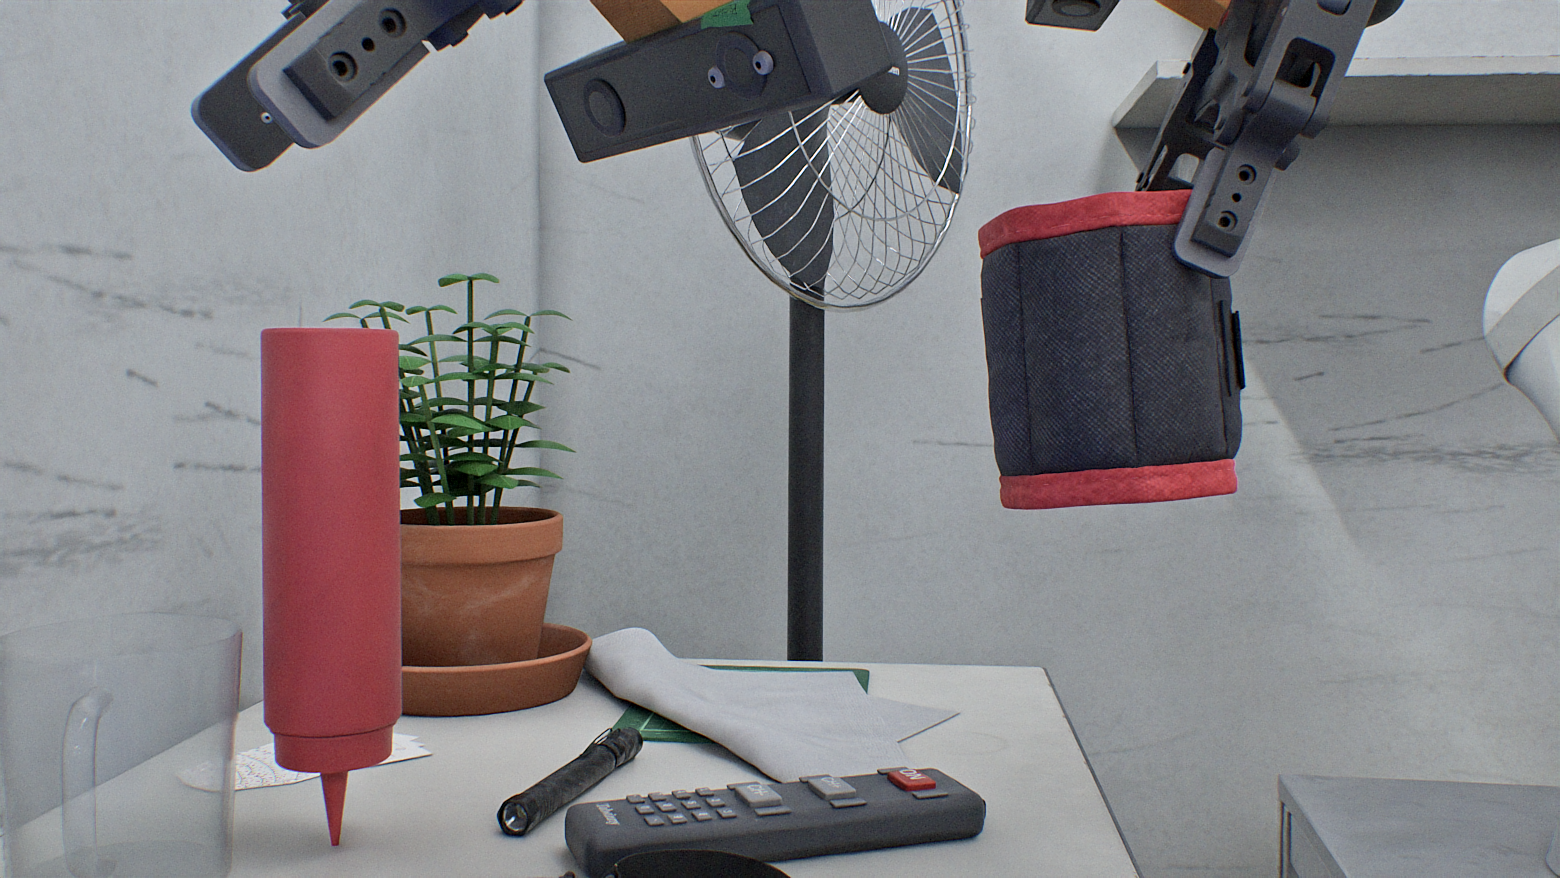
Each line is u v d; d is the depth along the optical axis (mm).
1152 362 455
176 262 838
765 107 376
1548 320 858
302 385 538
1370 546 1603
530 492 1640
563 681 815
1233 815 1627
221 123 340
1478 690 1598
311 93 309
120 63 776
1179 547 1621
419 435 813
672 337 1663
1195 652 1624
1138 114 1519
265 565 551
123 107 779
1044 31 1613
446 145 1330
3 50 675
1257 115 437
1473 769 1602
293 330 538
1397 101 1438
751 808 561
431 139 1287
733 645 1670
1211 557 1618
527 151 1615
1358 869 859
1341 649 1609
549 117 1667
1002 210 1625
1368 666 1608
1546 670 1591
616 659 827
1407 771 1608
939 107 1372
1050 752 716
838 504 1653
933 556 1646
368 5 313
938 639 1649
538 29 1658
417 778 664
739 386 1658
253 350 938
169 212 829
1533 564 1588
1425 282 1587
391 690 561
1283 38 433
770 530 1661
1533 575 1588
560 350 1675
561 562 1685
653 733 739
